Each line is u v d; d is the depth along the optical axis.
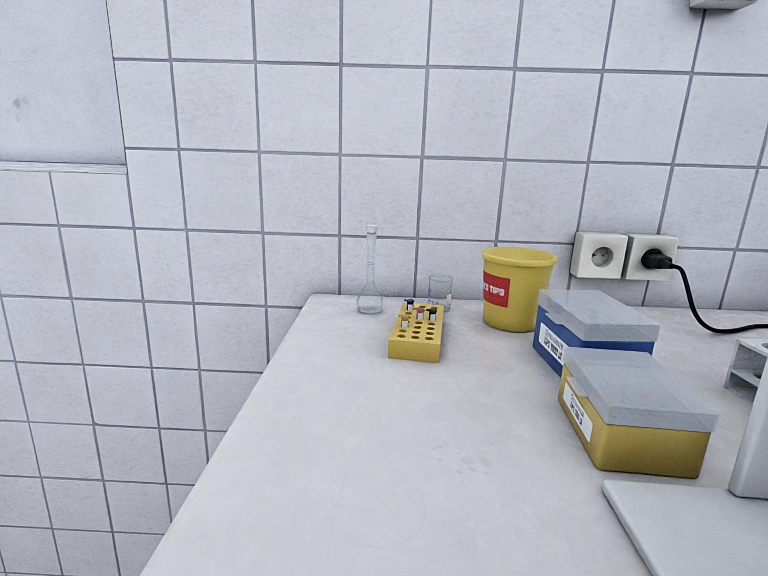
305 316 0.744
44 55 1.243
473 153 0.796
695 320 0.785
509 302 0.685
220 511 0.333
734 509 0.335
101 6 1.203
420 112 0.780
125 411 0.975
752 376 0.517
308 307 0.789
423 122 0.786
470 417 0.466
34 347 0.938
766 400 0.322
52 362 0.947
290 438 0.422
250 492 0.353
